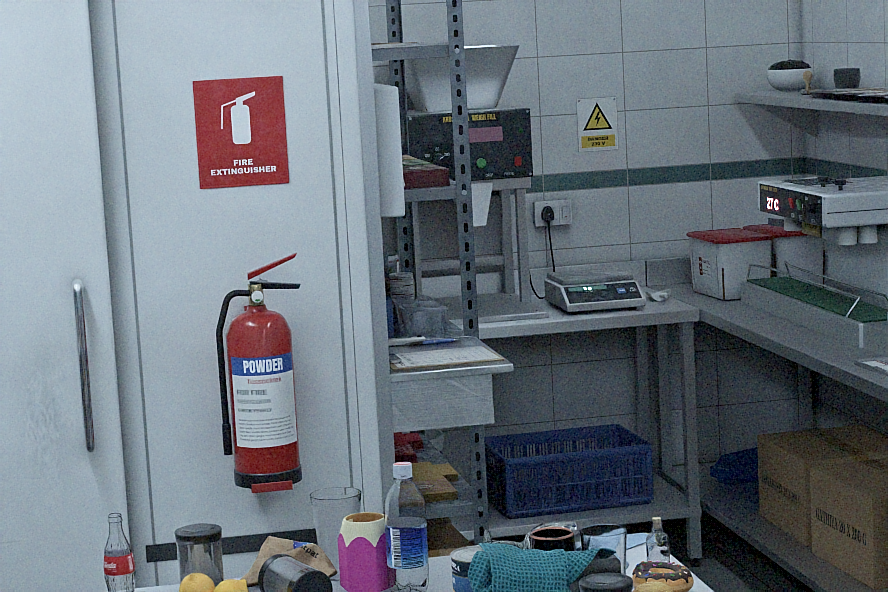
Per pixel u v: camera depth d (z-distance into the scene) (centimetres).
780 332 565.8
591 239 670.1
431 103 622.7
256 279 437.6
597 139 665.6
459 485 527.2
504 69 622.5
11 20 412.4
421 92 620.5
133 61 426.2
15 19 412.5
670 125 670.4
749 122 675.8
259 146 433.6
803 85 652.6
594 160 666.7
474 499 506.5
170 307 434.7
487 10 652.8
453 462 670.6
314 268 439.9
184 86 429.0
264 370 423.2
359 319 443.5
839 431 608.7
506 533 615.8
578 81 662.0
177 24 427.0
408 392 450.9
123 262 431.4
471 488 523.2
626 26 662.9
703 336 682.5
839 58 644.2
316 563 334.2
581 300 618.5
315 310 441.2
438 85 620.4
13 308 420.2
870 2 616.0
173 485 439.9
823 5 654.1
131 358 434.4
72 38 415.3
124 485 430.2
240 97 431.4
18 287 419.8
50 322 422.1
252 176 434.2
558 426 676.3
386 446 448.0
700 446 687.6
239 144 432.7
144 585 441.6
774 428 692.2
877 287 563.6
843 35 639.4
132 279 432.2
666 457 679.4
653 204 672.8
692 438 624.4
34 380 423.0
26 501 426.0
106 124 426.8
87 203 420.4
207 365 438.0
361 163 439.0
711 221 677.7
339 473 447.1
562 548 324.8
